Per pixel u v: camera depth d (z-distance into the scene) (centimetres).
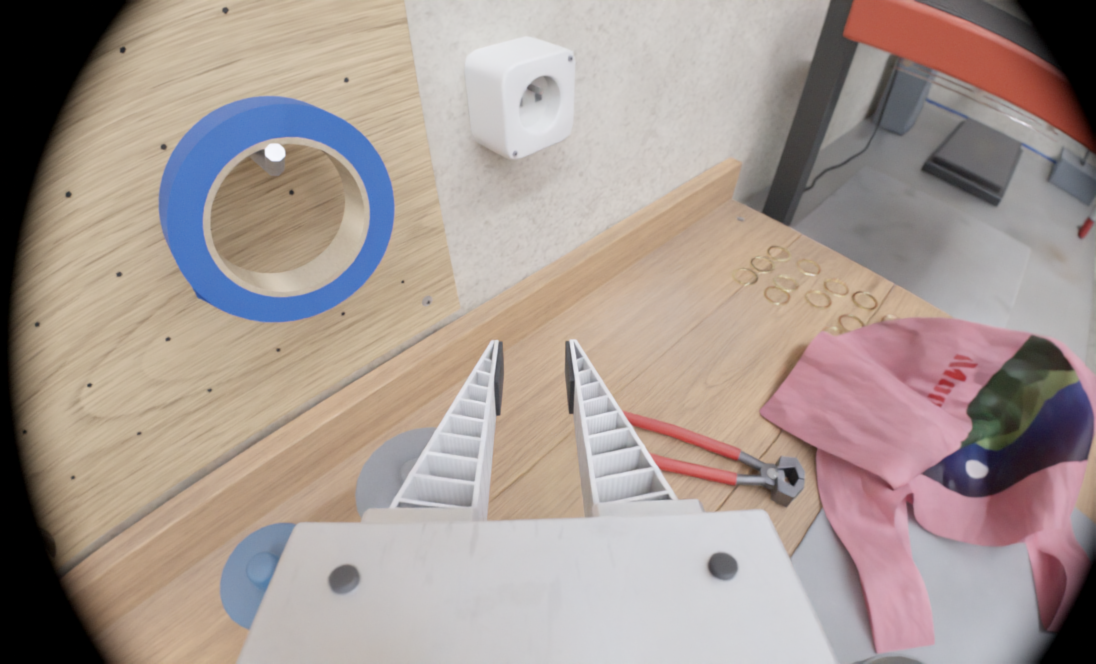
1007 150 97.6
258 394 32.8
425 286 38.8
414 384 43.7
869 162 95.6
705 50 50.6
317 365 35.3
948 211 82.7
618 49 41.6
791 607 8.9
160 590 34.0
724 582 9.4
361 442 42.8
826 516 39.9
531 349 51.8
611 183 52.3
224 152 19.5
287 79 23.3
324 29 23.2
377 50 25.8
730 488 42.0
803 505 41.0
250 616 27.7
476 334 46.2
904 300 58.8
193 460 31.5
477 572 9.5
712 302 57.4
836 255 64.2
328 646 8.0
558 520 10.7
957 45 45.6
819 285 60.0
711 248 64.2
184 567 34.8
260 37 21.2
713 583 9.4
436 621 8.6
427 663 7.9
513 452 43.7
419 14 27.9
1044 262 76.4
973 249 75.2
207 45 19.7
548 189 45.6
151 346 25.4
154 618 32.6
